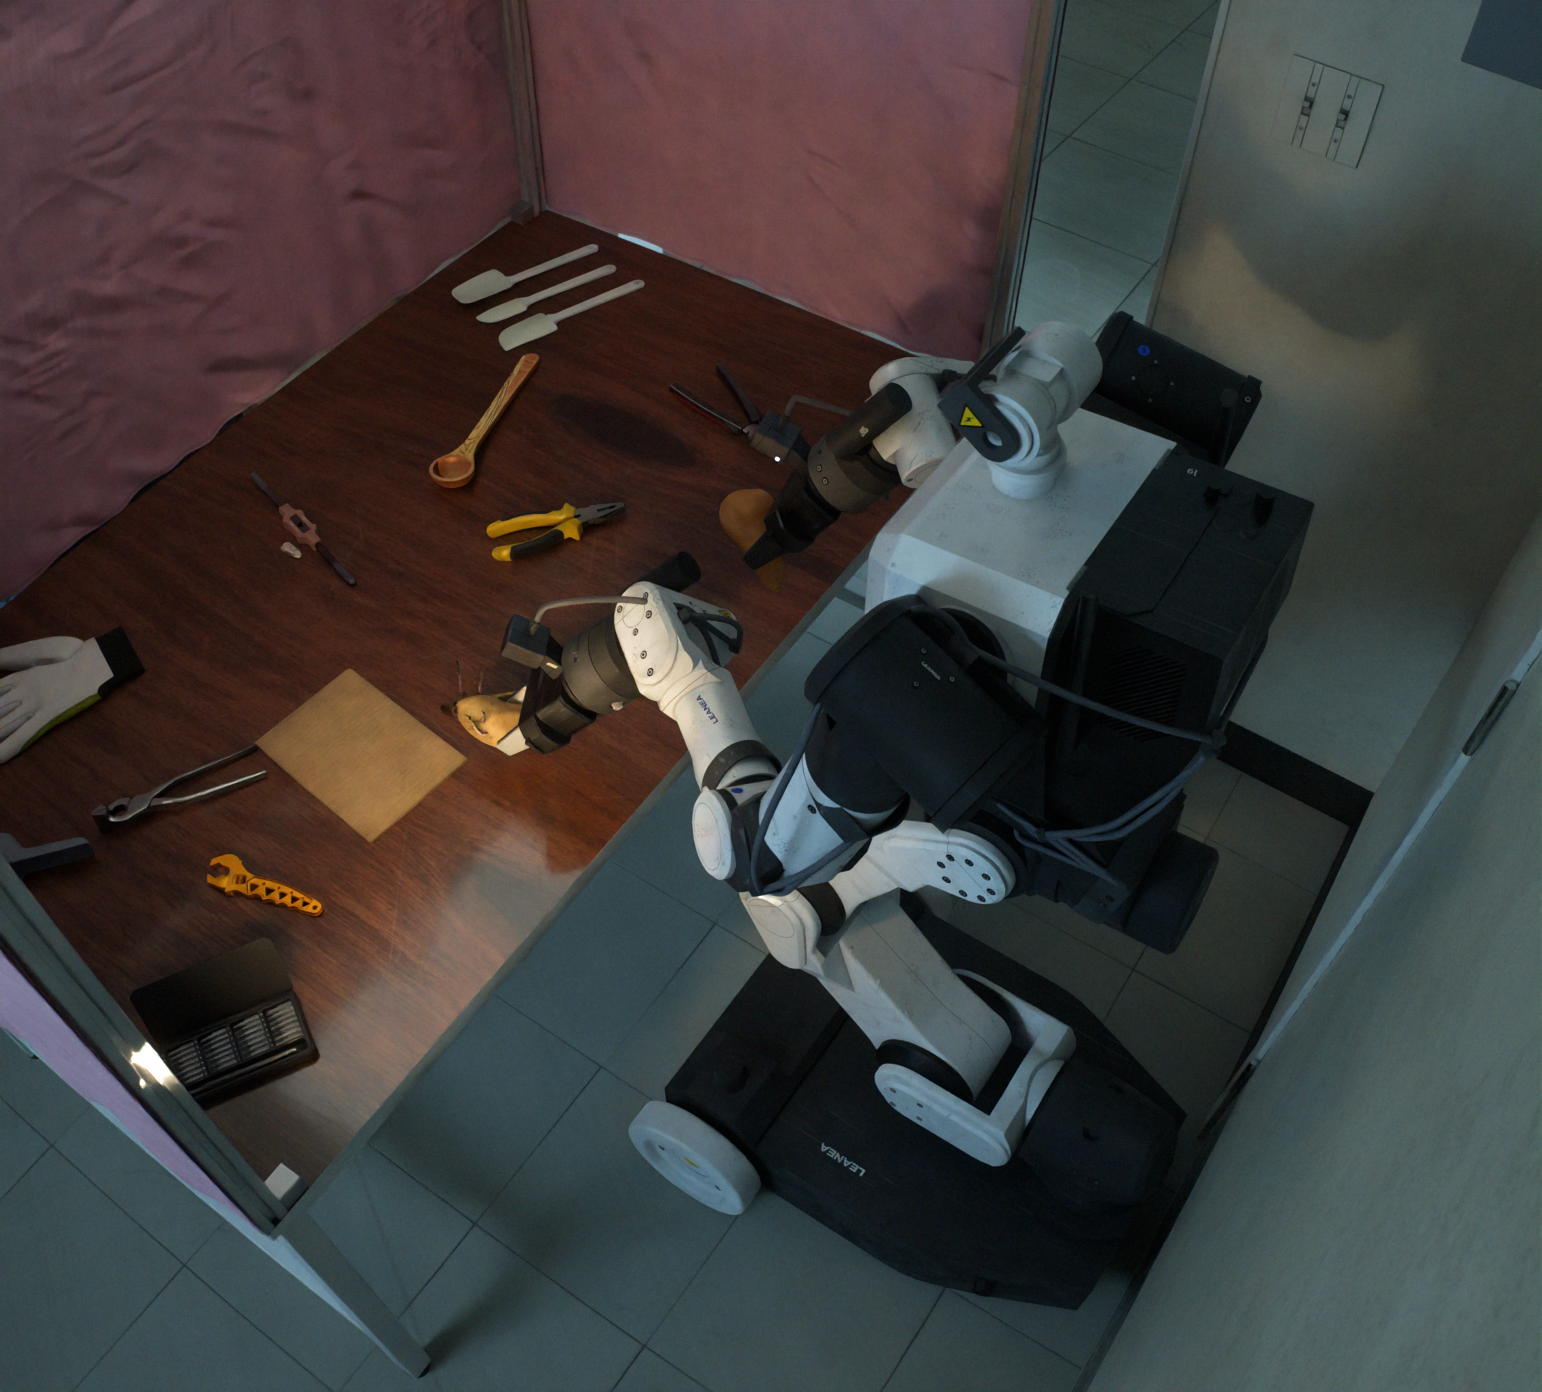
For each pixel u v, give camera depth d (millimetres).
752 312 2105
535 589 1745
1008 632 1032
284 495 1845
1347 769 2336
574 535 1790
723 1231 1964
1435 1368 468
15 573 1712
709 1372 1839
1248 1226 1114
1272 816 2425
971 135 1749
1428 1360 481
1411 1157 687
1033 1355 1859
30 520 1701
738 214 2064
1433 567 1968
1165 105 3987
